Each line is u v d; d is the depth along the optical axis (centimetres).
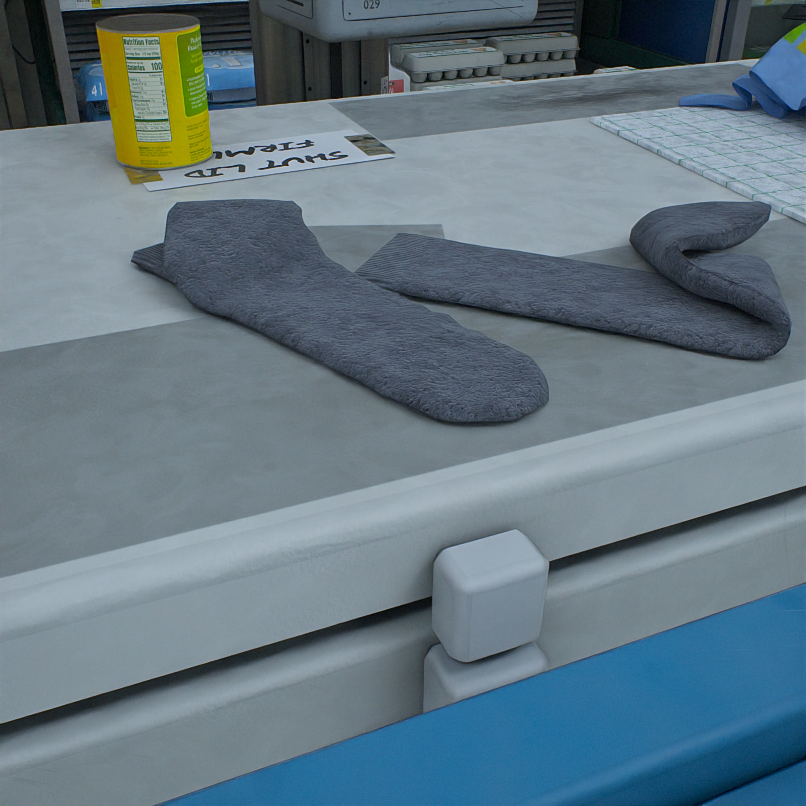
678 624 48.7
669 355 48.1
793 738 32.2
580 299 51.6
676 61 294.9
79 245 60.1
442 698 39.8
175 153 72.4
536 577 37.6
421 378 44.1
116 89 70.2
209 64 241.8
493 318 51.6
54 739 36.4
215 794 28.4
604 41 326.2
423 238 59.1
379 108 89.8
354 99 92.6
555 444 41.1
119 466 39.4
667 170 74.1
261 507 37.1
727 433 43.3
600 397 44.5
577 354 48.1
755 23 373.0
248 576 35.5
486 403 42.2
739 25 282.4
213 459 39.9
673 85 98.7
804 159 75.5
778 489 46.4
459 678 39.4
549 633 44.7
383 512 37.7
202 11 285.2
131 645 34.9
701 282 49.8
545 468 40.2
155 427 42.0
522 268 55.2
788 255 59.5
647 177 72.6
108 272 56.5
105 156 76.2
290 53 122.3
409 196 68.5
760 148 78.0
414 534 37.9
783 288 55.2
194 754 39.1
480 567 37.2
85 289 54.4
